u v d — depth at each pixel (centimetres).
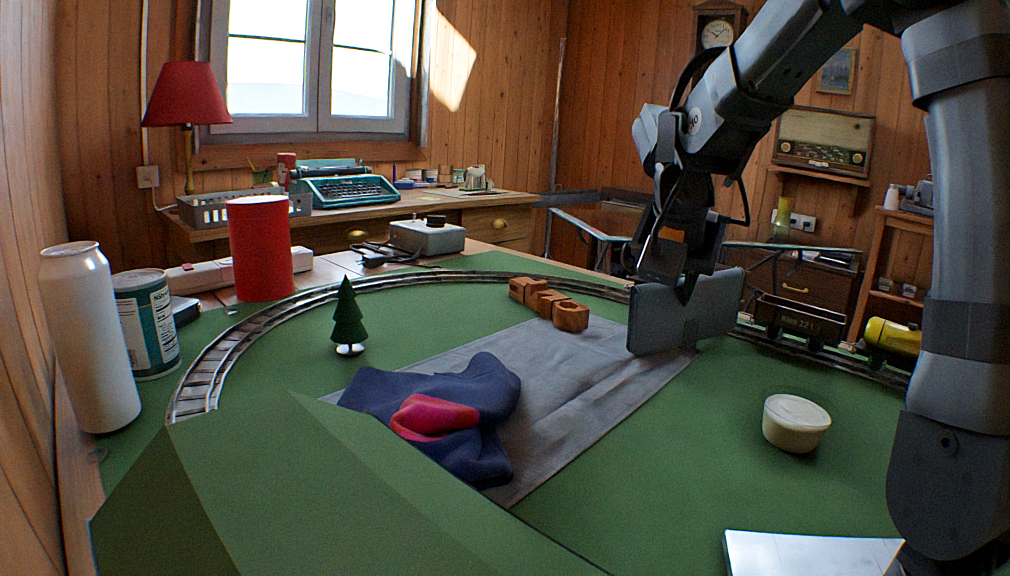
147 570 10.5
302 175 146.3
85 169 114.5
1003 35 13.2
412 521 12.5
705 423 45.8
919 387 18.4
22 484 18.7
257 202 63.5
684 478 37.4
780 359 61.9
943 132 17.0
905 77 173.7
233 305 65.5
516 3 244.5
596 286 87.0
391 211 147.3
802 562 26.7
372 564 10.9
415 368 52.6
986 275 15.4
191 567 10.2
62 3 92.2
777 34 27.7
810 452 41.0
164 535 11.2
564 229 319.5
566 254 322.9
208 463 13.3
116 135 119.9
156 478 13.0
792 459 39.9
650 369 56.7
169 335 44.4
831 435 43.8
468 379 49.7
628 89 267.4
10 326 25.7
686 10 233.1
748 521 32.4
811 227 216.0
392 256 94.7
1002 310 14.5
